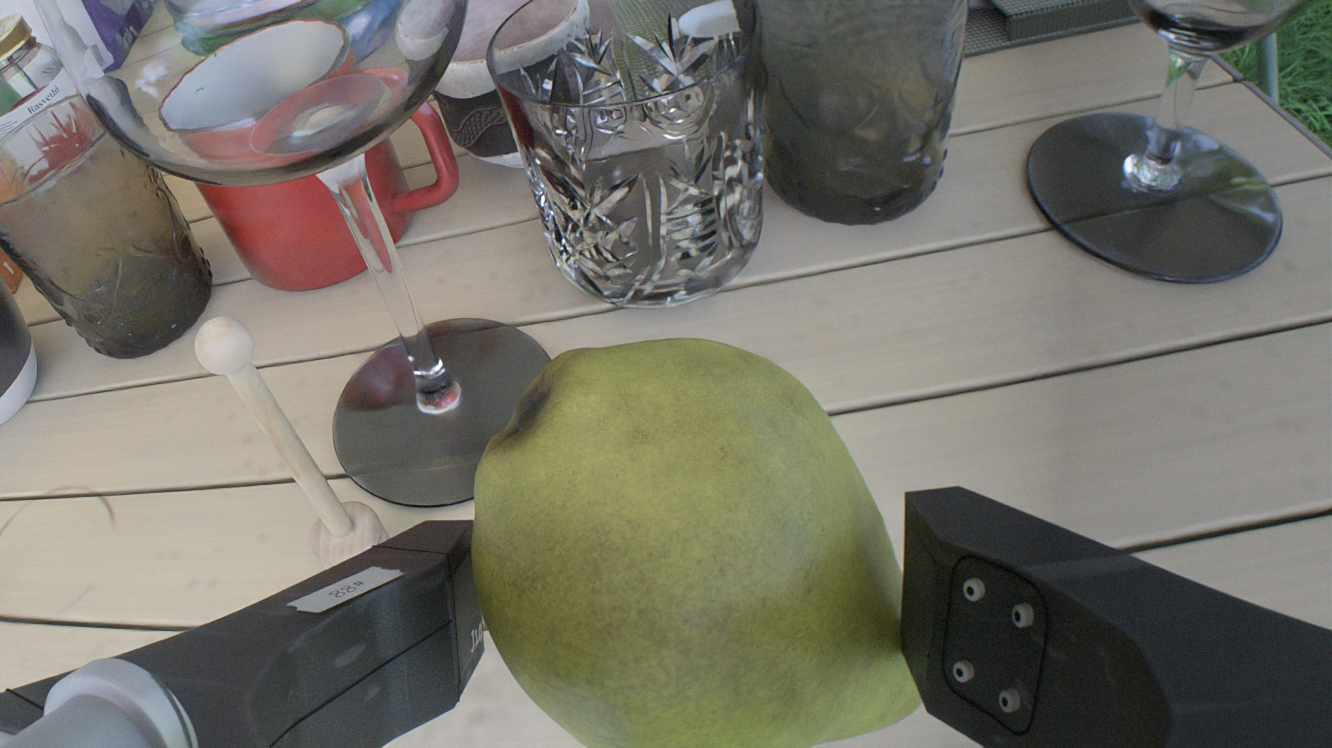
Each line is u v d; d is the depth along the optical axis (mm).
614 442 99
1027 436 143
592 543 94
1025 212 177
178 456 307
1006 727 59
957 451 154
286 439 186
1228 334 117
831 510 85
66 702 71
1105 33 189
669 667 85
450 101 300
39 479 338
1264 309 112
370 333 301
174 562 272
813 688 81
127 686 70
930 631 74
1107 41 187
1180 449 114
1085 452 131
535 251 286
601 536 94
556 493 101
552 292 268
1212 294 124
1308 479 89
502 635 108
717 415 94
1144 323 135
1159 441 118
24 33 497
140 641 255
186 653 100
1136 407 127
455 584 118
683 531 88
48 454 347
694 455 92
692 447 93
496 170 329
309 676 99
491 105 286
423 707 112
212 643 102
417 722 112
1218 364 116
